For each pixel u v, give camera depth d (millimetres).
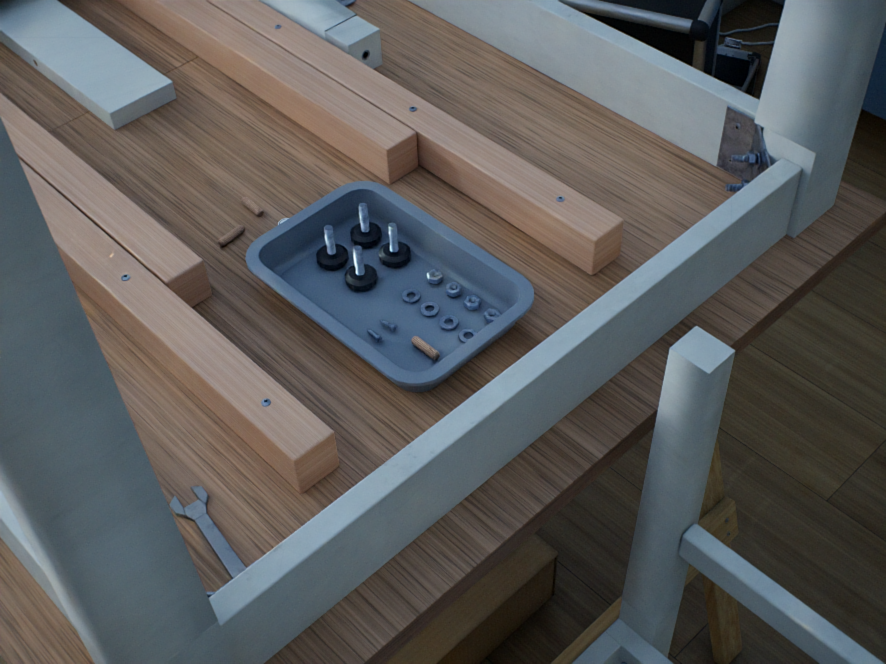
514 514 865
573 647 1307
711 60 1886
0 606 825
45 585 799
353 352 984
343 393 952
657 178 1129
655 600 1001
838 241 1059
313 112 1170
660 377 953
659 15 1776
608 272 1041
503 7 1247
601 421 923
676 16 1773
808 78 956
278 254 1047
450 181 1127
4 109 1167
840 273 2136
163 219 1111
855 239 1064
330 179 1145
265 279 999
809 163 1002
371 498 783
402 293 1023
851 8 893
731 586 913
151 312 961
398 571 835
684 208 1098
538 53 1245
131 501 580
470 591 1562
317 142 1187
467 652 1555
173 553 630
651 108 1161
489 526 859
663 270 926
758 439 1878
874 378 1959
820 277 1050
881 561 1715
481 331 948
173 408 947
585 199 1042
